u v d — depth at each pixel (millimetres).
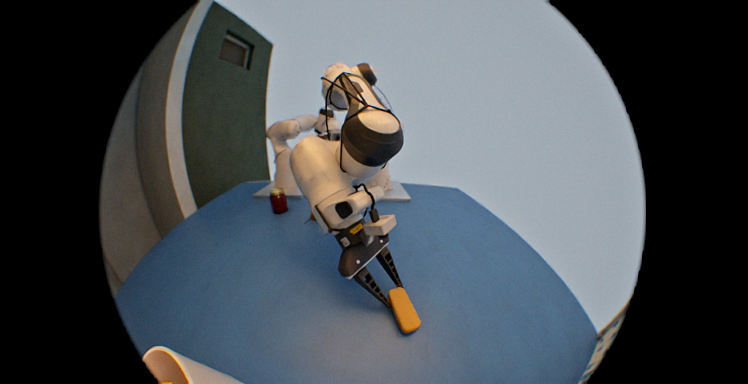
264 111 1207
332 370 149
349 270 223
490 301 256
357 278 239
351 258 233
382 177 803
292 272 325
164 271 149
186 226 375
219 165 770
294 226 502
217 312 168
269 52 826
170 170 325
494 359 132
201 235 359
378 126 185
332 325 226
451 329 215
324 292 291
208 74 331
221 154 768
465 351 167
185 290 159
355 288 309
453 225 574
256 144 1224
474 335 192
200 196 609
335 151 278
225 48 335
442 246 453
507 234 519
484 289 291
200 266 247
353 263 231
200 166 575
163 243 228
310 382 122
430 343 195
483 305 251
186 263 228
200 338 95
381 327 230
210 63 285
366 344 198
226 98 622
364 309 264
